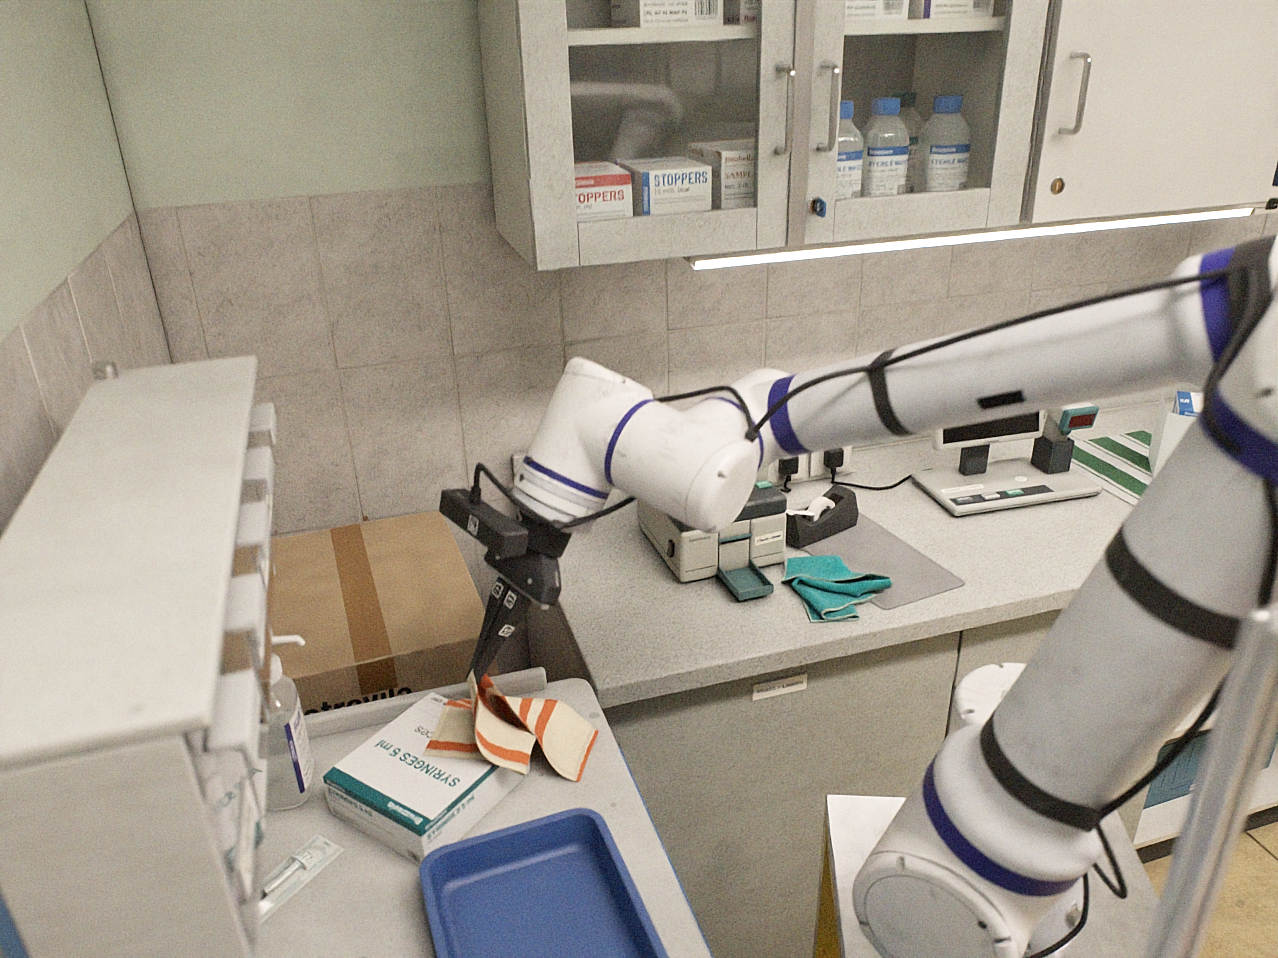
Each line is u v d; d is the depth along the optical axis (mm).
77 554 595
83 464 721
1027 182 1552
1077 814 785
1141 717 718
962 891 844
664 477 937
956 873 846
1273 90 1591
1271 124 1618
